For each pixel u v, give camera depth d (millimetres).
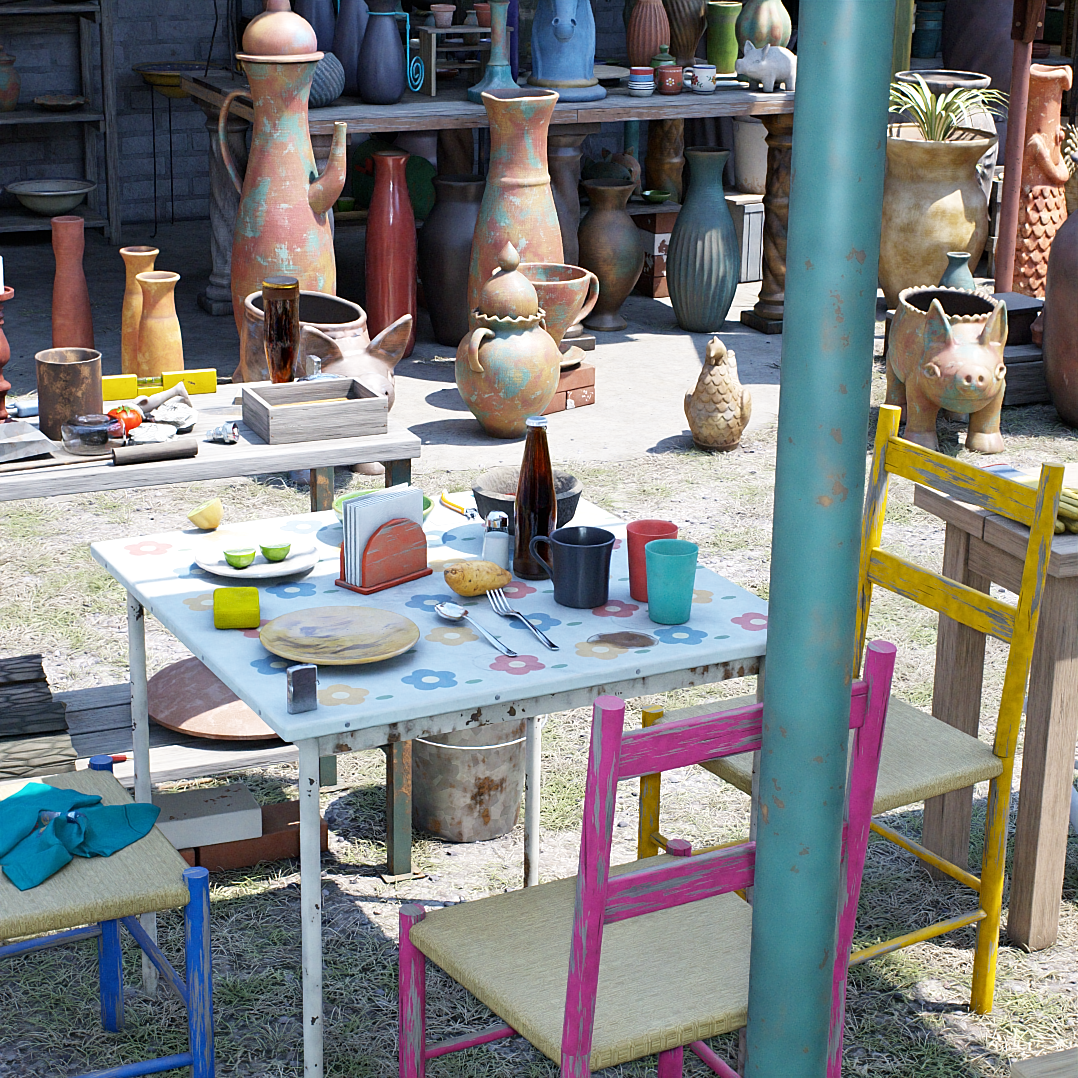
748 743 2527
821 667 1538
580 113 7302
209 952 2996
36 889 2935
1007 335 7086
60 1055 3368
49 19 9204
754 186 8697
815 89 1425
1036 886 3674
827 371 1474
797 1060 1631
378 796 4231
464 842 4066
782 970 1611
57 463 3481
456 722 2858
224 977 3595
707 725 2486
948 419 6819
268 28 6566
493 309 6428
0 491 3434
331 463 3640
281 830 3971
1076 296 6570
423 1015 2918
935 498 3735
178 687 3873
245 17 9450
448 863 3981
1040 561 3310
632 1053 2616
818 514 1504
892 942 3366
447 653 2924
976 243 8029
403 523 3157
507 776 4039
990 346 6362
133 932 3240
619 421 6764
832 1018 2759
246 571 3192
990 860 3441
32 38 9223
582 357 6862
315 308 6430
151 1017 3470
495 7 7183
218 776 4290
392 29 7128
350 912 3808
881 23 1411
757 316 7931
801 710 1548
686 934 2849
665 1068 3159
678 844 3068
